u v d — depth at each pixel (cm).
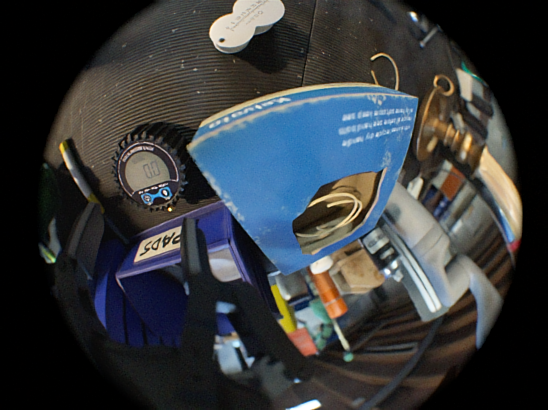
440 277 14.4
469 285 8.3
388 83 11.2
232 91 9.1
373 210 17.8
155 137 6.7
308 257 19.6
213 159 6.2
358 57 8.4
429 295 22.9
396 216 26.0
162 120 8.2
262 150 6.8
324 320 147.9
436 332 81.0
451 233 206.3
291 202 10.2
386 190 15.1
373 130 8.0
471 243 136.2
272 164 7.6
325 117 6.5
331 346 339.0
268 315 5.6
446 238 16.1
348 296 388.9
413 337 124.2
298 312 331.4
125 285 9.9
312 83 10.4
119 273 9.2
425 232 19.6
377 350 160.8
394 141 9.5
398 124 8.2
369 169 10.8
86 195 6.0
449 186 39.7
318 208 24.6
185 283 5.9
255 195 8.6
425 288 24.9
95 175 6.6
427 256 18.5
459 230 180.0
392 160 11.1
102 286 6.9
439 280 14.5
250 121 5.6
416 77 10.0
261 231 11.4
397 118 7.7
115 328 5.1
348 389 98.4
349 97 5.9
